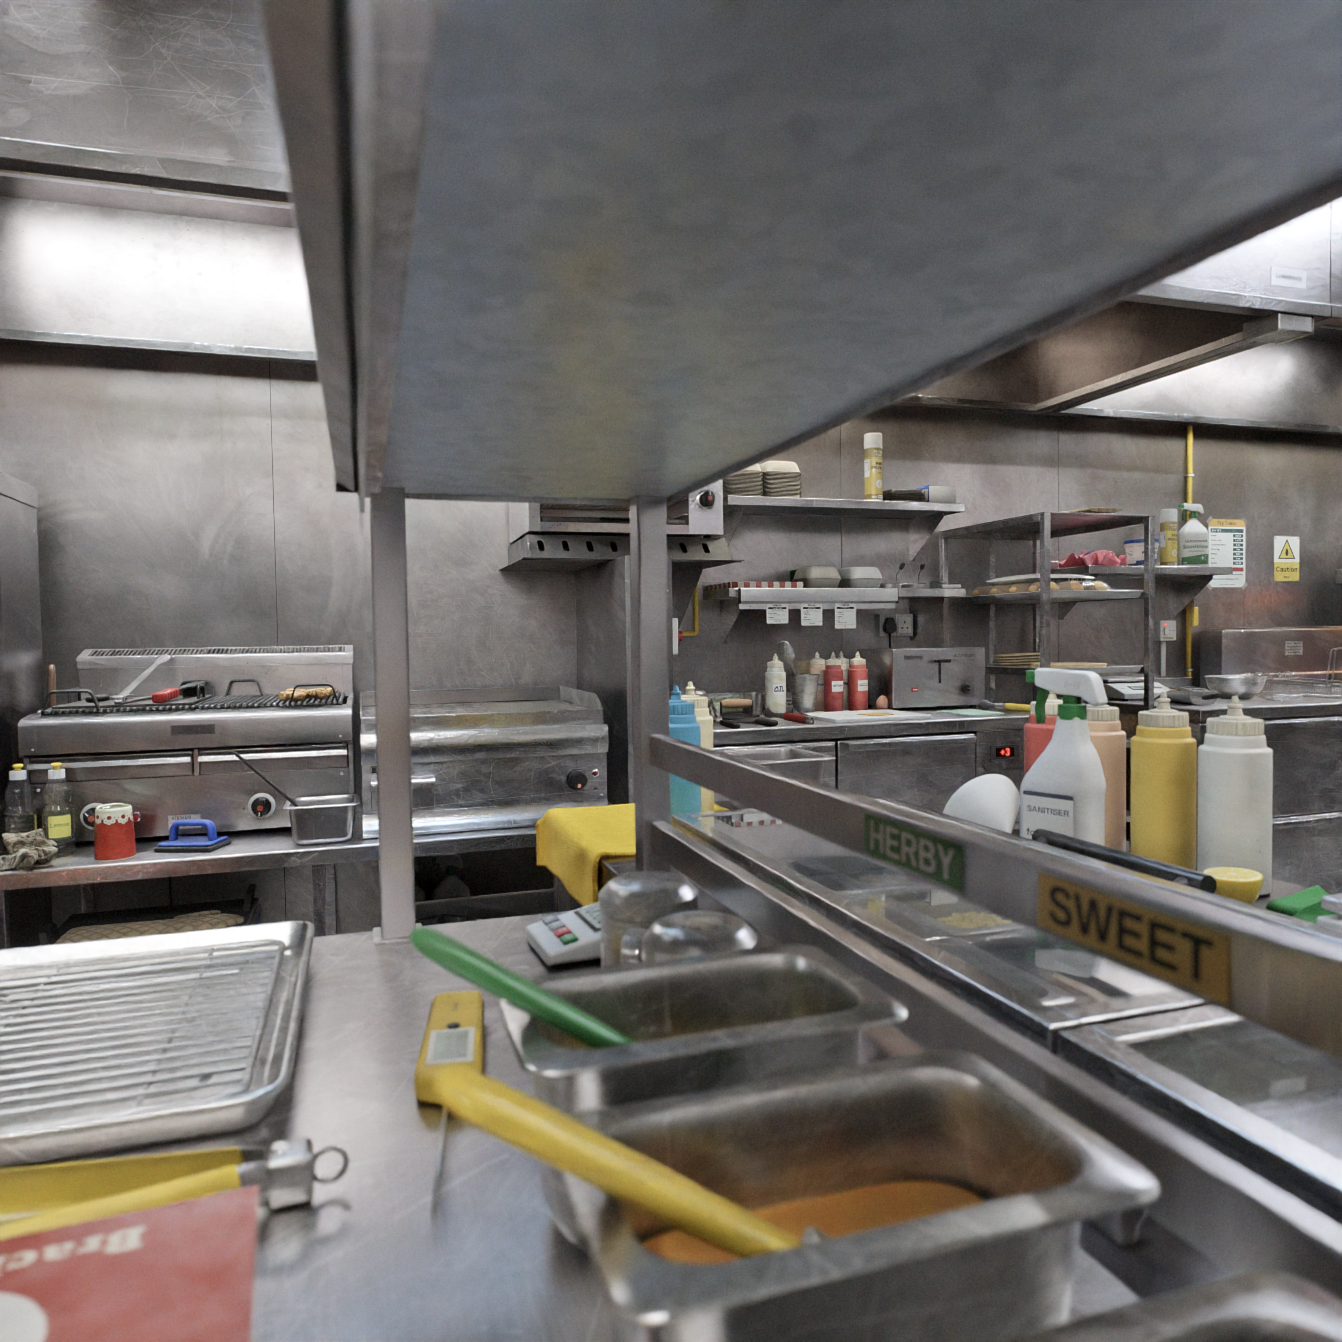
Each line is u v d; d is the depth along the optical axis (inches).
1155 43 8.67
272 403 117.25
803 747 108.76
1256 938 11.61
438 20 7.88
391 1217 17.45
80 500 111.22
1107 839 50.80
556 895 65.06
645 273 13.98
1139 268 14.07
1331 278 105.98
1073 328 143.60
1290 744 130.24
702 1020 19.35
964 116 9.85
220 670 112.47
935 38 8.55
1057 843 43.14
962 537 145.67
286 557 118.27
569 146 10.33
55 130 68.11
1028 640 152.54
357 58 6.28
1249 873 40.85
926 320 16.27
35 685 100.12
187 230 113.63
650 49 8.65
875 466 131.99
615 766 111.17
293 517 118.38
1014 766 119.58
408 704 33.45
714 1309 9.54
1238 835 42.89
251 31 71.81
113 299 111.47
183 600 114.87
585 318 15.91
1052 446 152.84
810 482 139.92
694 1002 19.32
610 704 112.68
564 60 8.79
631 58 8.78
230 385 115.74
